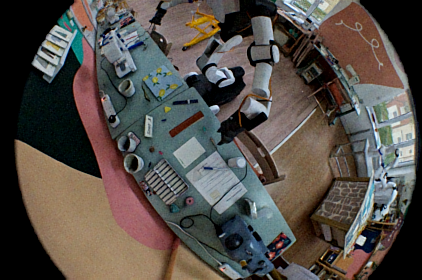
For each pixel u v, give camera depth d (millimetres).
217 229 579
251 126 469
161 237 539
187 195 646
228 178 689
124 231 338
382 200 753
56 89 184
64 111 257
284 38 1659
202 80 1375
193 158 679
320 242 1467
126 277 157
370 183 764
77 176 257
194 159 679
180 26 1707
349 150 1890
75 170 258
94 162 403
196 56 1616
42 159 94
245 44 1804
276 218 692
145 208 616
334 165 1723
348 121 1753
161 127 679
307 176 1586
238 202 678
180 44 1623
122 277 144
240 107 451
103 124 635
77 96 382
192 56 1607
